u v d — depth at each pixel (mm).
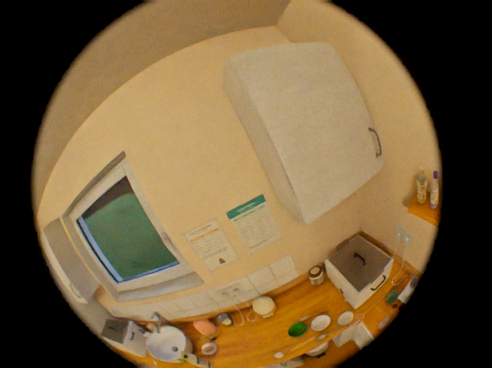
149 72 699
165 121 772
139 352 542
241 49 731
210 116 794
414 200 359
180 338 808
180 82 739
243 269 968
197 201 864
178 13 352
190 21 455
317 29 460
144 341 728
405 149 412
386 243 728
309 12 378
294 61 479
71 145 691
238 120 812
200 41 688
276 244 958
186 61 715
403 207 521
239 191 877
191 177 839
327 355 647
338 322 517
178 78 733
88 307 699
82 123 675
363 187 877
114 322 758
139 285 1038
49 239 503
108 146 749
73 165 721
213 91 770
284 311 848
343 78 505
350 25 255
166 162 811
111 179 877
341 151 560
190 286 932
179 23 436
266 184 885
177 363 515
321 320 626
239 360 548
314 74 495
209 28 581
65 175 717
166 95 745
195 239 896
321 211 594
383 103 430
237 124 816
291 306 863
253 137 738
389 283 506
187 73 733
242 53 459
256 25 666
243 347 658
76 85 340
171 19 377
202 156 827
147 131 769
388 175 600
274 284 1020
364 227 993
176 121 780
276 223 928
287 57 474
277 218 927
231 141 828
